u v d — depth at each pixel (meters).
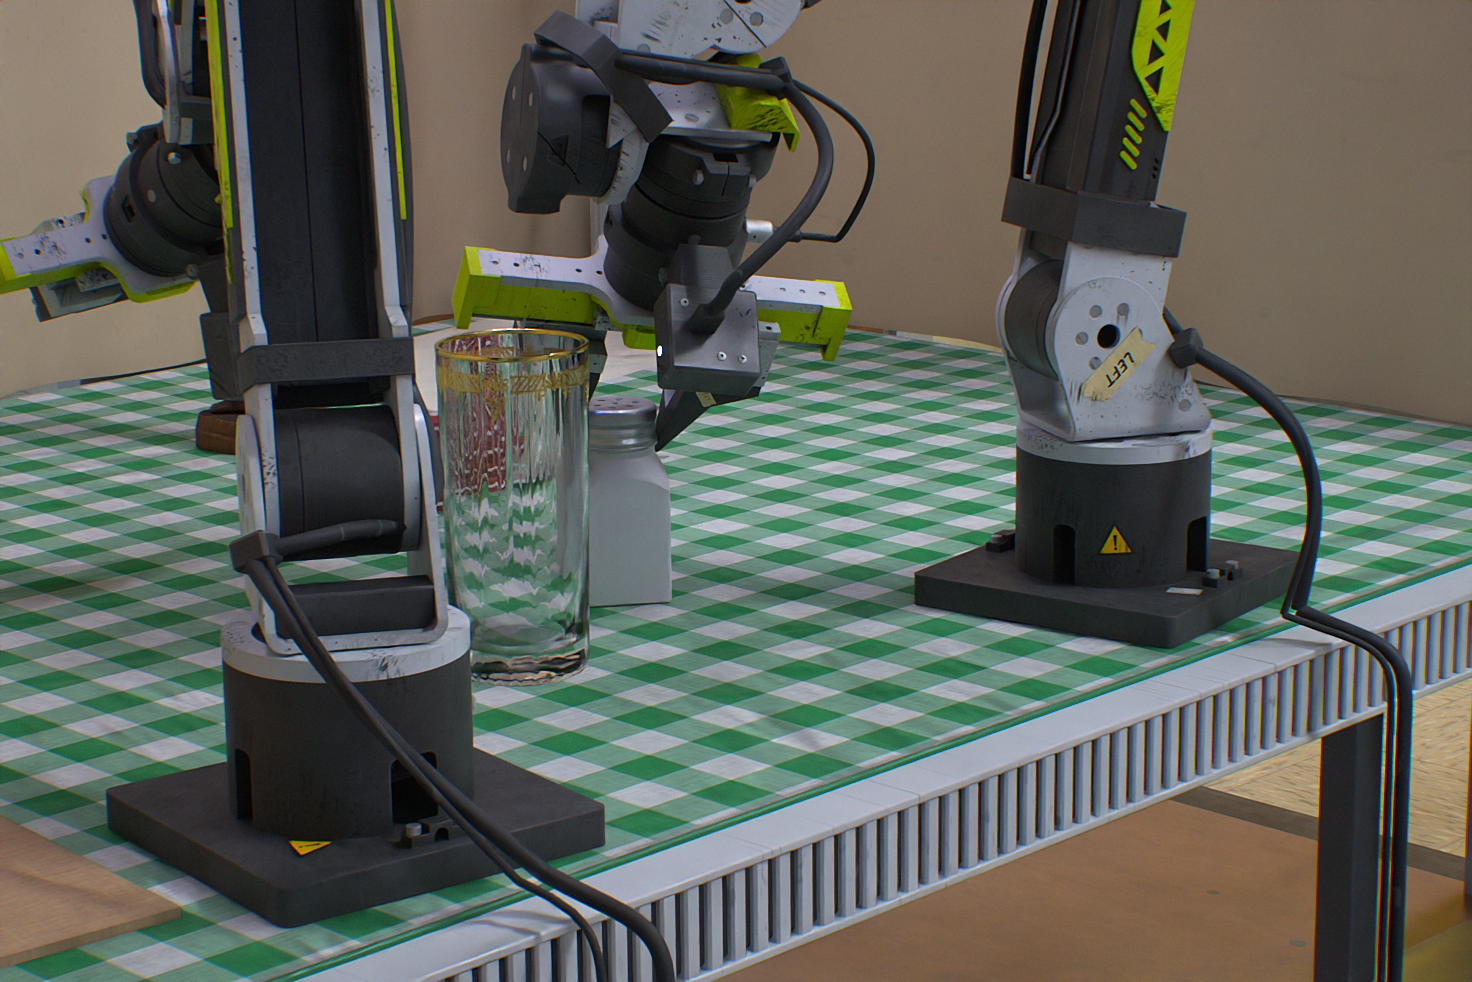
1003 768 1.295
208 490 1.781
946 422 1.930
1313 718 1.460
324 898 1.122
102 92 2.073
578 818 1.185
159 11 1.430
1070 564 1.533
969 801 1.283
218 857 1.148
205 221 1.502
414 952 1.101
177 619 1.517
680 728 1.337
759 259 1.341
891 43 2.187
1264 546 1.562
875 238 2.229
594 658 1.442
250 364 1.172
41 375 2.082
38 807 1.249
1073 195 1.459
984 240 2.160
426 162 2.293
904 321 2.225
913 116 2.186
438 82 2.285
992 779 1.292
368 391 1.224
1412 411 1.934
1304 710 1.452
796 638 1.469
